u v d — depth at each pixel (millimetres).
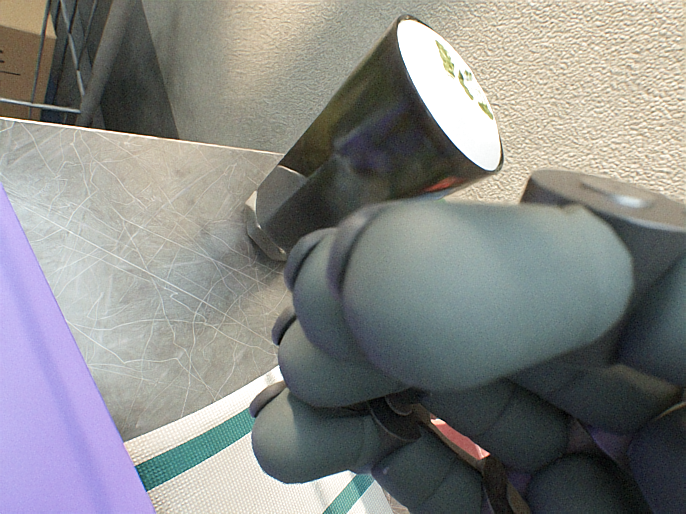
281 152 546
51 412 132
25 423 127
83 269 164
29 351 134
